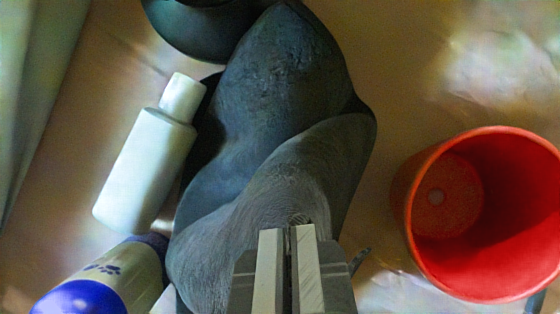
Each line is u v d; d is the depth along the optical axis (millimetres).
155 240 331
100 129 353
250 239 155
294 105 283
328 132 256
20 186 344
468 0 348
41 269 359
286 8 277
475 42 349
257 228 151
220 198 325
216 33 316
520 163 290
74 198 356
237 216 184
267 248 112
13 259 358
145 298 264
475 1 348
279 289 97
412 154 354
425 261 275
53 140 353
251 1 308
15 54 301
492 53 350
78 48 350
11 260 358
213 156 347
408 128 353
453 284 270
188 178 347
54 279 359
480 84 351
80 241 357
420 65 350
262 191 173
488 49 349
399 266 358
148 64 350
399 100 351
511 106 352
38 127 335
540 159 270
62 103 352
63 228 357
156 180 314
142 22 349
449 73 350
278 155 211
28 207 356
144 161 309
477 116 352
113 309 224
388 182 355
